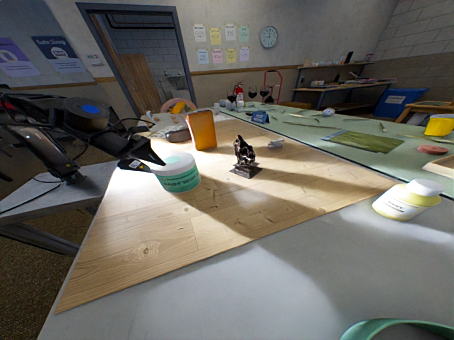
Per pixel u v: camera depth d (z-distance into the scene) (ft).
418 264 0.698
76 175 1.956
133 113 7.724
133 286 0.704
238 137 1.259
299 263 0.738
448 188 1.105
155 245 0.869
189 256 0.800
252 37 7.197
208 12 6.134
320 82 9.236
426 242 0.781
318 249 0.790
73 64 7.934
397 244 0.783
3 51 6.938
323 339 0.522
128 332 0.572
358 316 0.565
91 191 1.816
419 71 8.483
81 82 8.498
